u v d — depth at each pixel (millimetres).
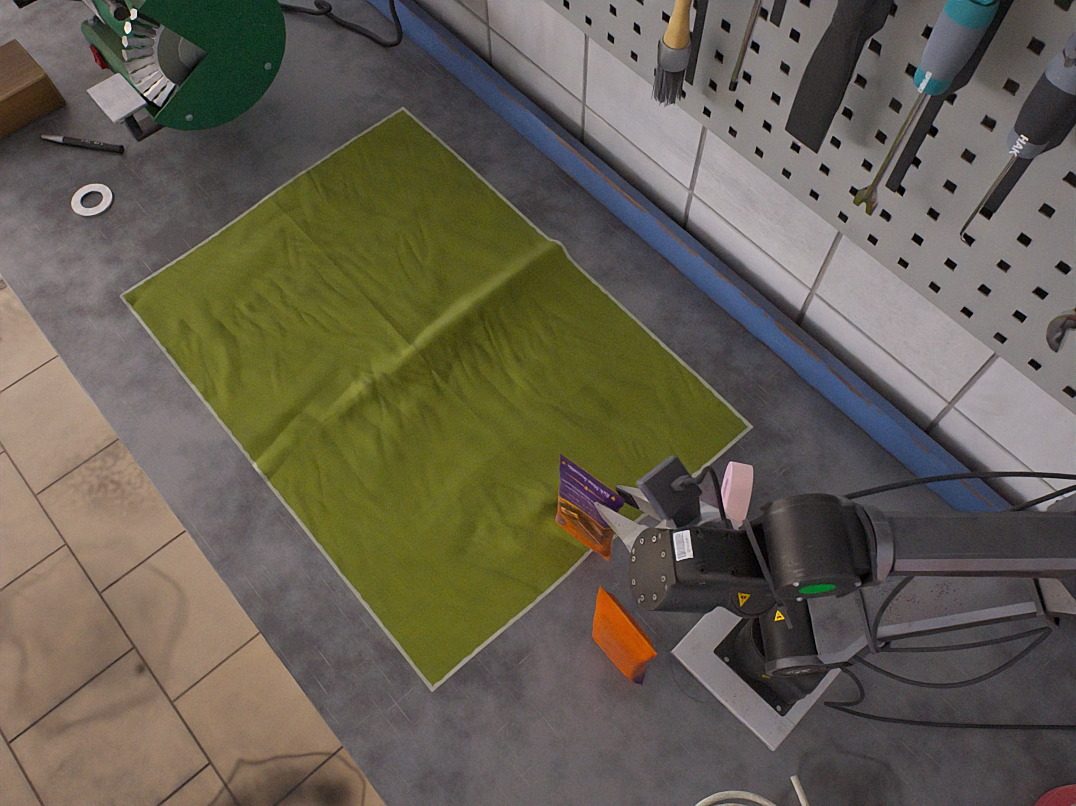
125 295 1171
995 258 779
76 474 2006
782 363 1119
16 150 1287
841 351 1075
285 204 1235
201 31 1133
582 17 1032
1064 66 562
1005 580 730
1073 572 621
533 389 1102
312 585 995
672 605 609
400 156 1275
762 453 1063
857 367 1070
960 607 742
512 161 1271
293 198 1240
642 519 1027
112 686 1797
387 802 895
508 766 909
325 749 1740
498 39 1253
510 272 1168
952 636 965
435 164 1268
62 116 1316
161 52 1135
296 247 1202
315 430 1077
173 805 1696
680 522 681
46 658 1823
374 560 1007
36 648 1832
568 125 1248
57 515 1962
